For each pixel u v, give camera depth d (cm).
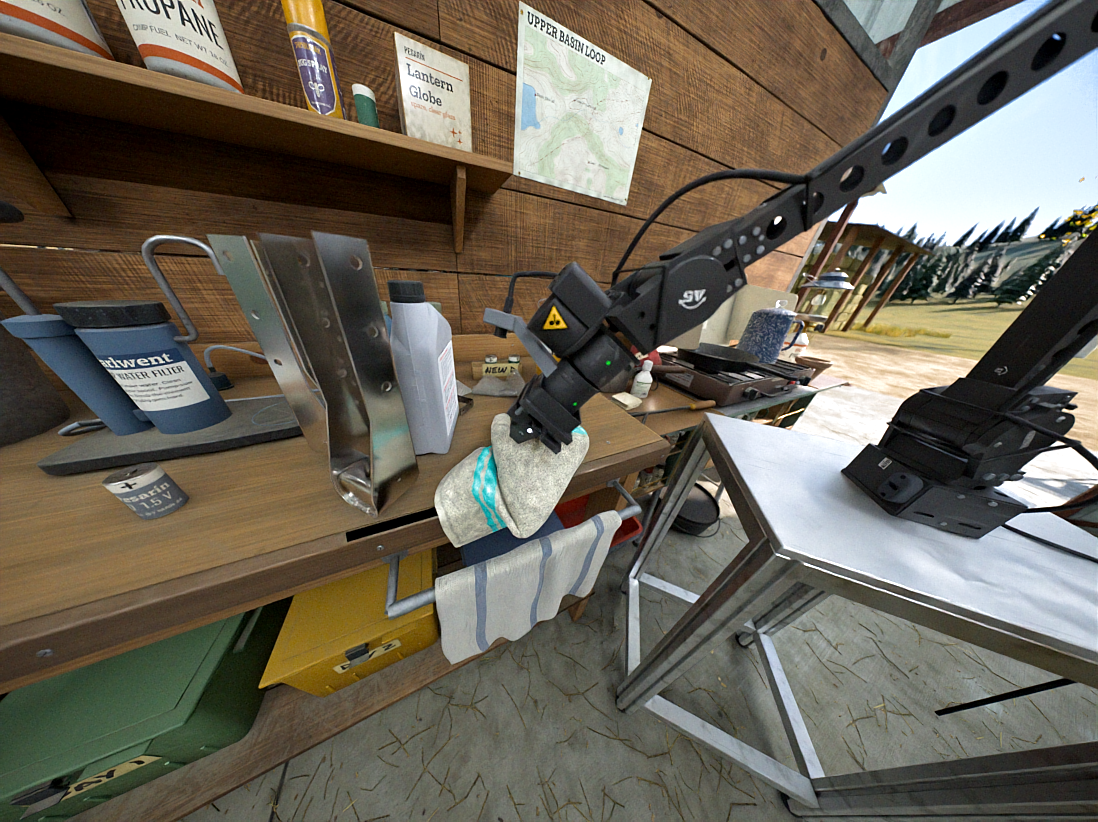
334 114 40.4
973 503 28.2
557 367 25.3
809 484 36.8
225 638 46.9
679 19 61.5
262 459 34.7
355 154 45.0
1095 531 124.8
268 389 53.8
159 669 42.5
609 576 99.4
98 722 37.1
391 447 26.1
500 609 36.8
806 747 55.5
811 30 76.4
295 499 29.1
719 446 46.7
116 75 28.8
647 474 88.1
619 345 22.5
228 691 46.0
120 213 42.3
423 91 40.4
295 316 21.2
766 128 86.3
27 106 35.0
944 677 76.6
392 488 27.5
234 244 21.9
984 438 25.3
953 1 136.0
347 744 59.8
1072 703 72.6
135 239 44.2
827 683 74.3
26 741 35.2
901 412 32.1
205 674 42.5
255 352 56.9
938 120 17.3
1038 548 28.8
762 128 85.7
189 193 44.3
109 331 27.9
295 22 35.0
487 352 80.9
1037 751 29.4
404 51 37.6
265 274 26.9
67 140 37.4
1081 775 27.0
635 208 80.7
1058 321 22.1
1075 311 21.3
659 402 73.7
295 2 34.2
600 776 58.0
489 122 56.4
